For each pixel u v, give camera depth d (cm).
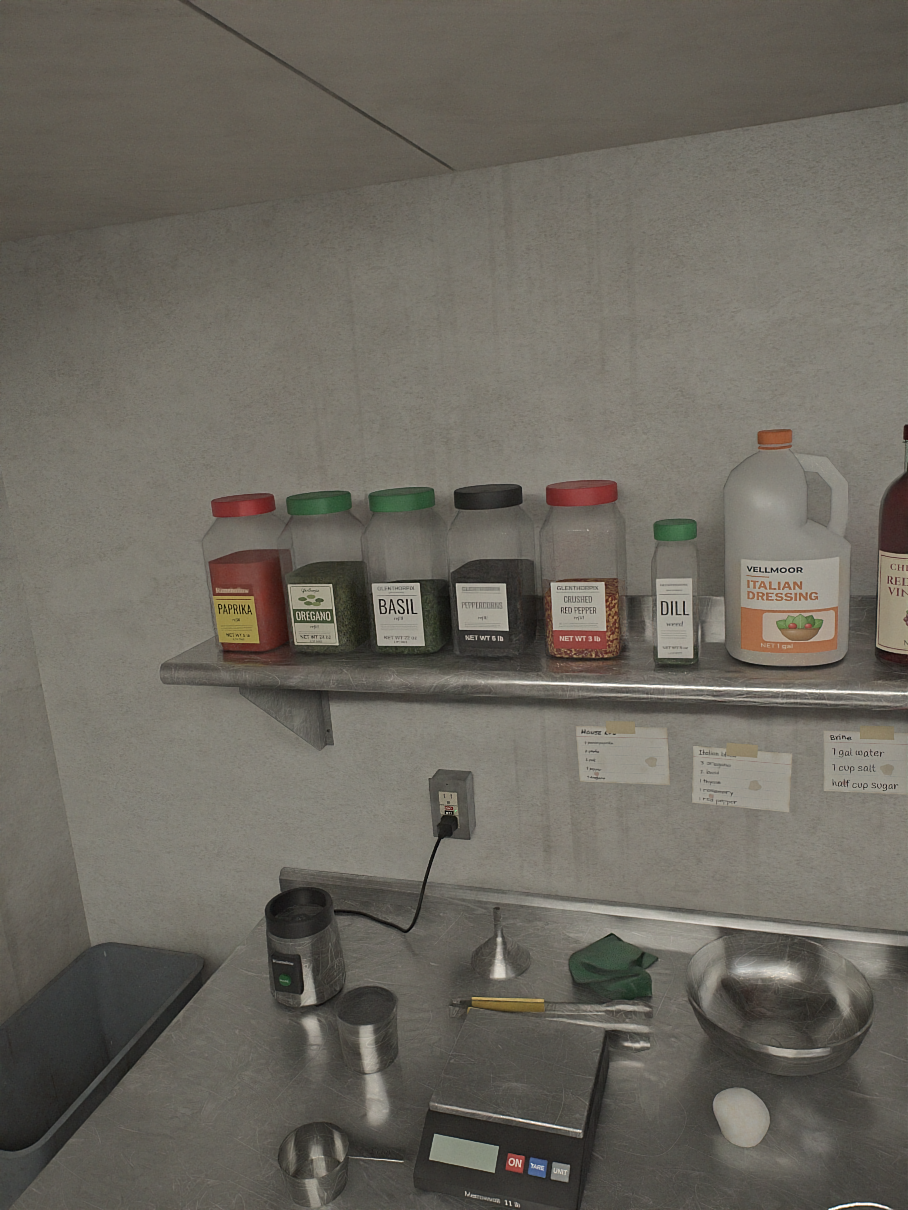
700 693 116.9
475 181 138.9
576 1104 112.4
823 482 134.2
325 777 173.7
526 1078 117.2
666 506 142.0
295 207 148.5
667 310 135.0
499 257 140.6
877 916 147.5
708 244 131.2
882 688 110.3
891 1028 130.5
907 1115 115.6
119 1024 192.0
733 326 132.8
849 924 149.3
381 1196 109.9
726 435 136.7
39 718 189.1
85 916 202.1
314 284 150.7
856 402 130.3
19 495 179.6
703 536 141.4
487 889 166.7
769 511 113.8
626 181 132.5
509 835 164.6
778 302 130.3
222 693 176.3
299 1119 122.6
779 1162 110.3
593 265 136.7
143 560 174.4
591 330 139.0
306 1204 109.0
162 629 176.9
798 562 114.3
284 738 174.4
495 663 129.8
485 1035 125.4
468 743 162.6
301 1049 135.6
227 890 187.9
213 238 154.1
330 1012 143.1
